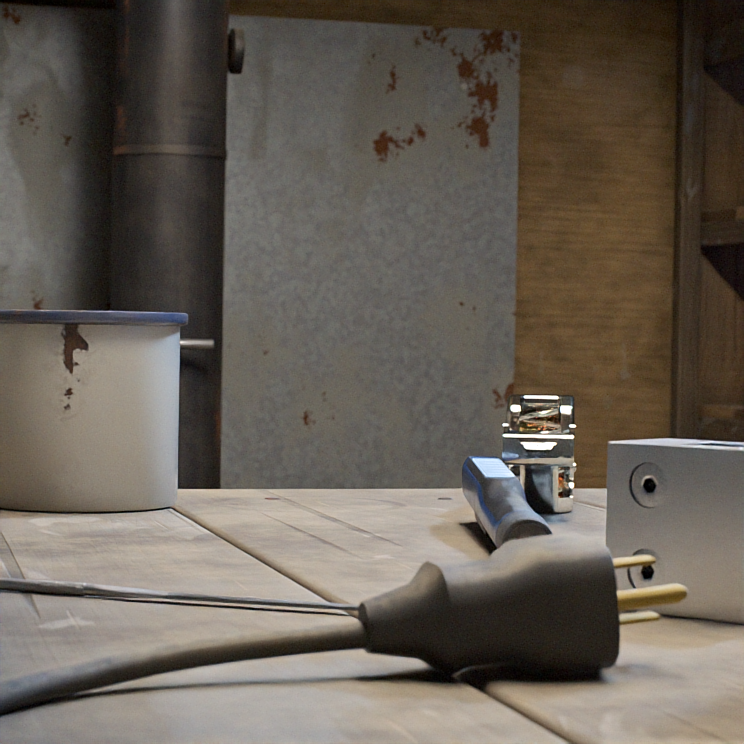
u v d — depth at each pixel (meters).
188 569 0.611
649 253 3.538
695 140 3.509
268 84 3.330
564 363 3.504
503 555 0.432
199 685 0.410
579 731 0.370
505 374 3.449
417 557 0.656
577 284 3.506
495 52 3.428
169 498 0.816
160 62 2.619
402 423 3.405
